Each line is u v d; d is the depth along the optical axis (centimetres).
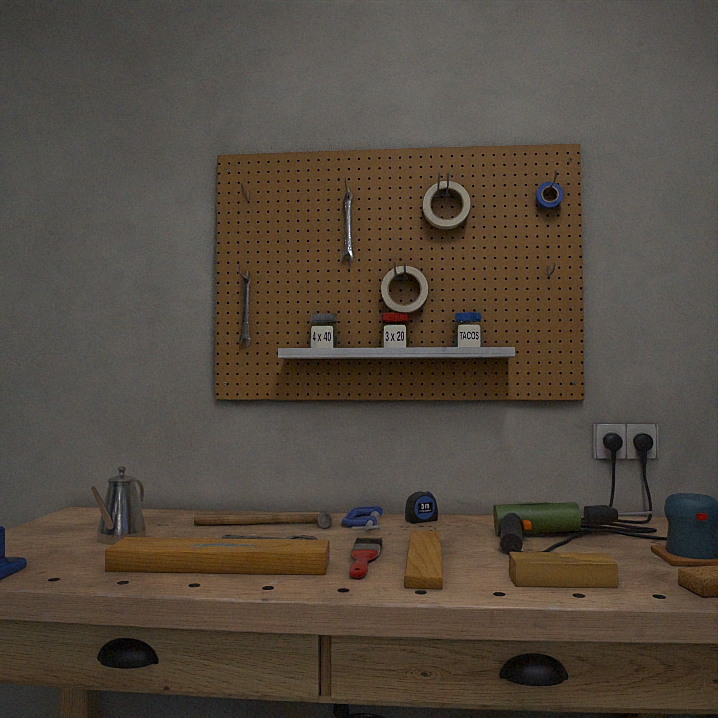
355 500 152.6
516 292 148.5
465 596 93.1
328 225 153.0
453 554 115.7
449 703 94.2
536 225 148.6
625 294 148.4
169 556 104.4
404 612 89.7
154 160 159.7
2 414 161.4
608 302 148.7
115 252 159.9
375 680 95.3
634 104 149.5
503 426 150.0
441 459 151.1
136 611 93.2
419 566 101.8
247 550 104.9
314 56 156.8
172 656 98.2
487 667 93.8
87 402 159.4
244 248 154.7
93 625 99.5
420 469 151.5
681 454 146.2
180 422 157.1
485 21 153.3
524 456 149.4
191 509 156.2
